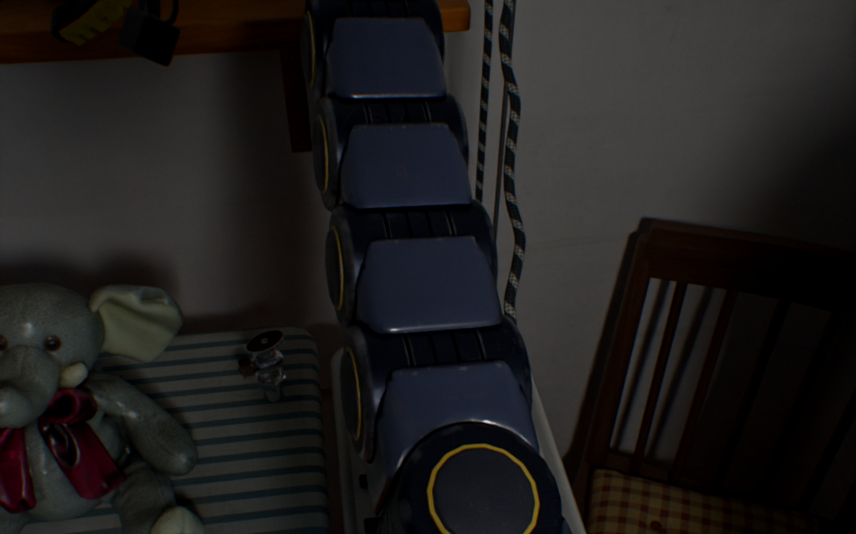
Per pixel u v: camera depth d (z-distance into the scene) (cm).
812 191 110.9
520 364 31.1
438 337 31.2
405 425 29.0
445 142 34.9
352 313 33.2
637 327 112.1
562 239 111.0
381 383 29.9
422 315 31.2
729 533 111.1
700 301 122.2
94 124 92.1
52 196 97.5
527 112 97.5
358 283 32.1
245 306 112.2
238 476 75.7
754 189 109.4
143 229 102.0
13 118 90.6
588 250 112.9
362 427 30.7
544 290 116.9
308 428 79.7
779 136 104.3
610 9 90.4
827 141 105.8
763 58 96.8
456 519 26.9
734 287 104.7
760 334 128.6
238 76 90.3
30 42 68.6
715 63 96.4
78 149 93.9
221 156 96.5
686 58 95.5
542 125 98.9
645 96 98.1
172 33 49.7
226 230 103.5
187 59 88.4
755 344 130.1
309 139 77.5
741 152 105.2
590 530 114.3
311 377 84.7
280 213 102.7
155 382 84.2
